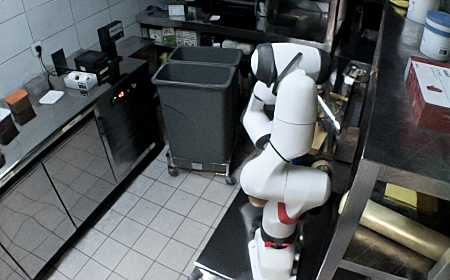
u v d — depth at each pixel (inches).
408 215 32.39
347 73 80.57
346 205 24.69
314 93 30.56
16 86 79.20
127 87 83.52
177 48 94.08
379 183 36.30
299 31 98.92
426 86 24.35
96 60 80.59
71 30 91.57
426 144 22.54
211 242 44.80
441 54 33.49
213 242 44.80
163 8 119.12
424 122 23.57
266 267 38.93
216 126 85.24
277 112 31.93
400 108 26.30
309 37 95.12
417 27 42.87
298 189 33.30
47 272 74.34
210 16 110.85
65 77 77.42
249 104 46.87
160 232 85.39
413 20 44.84
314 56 32.37
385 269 27.69
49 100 73.24
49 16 82.56
